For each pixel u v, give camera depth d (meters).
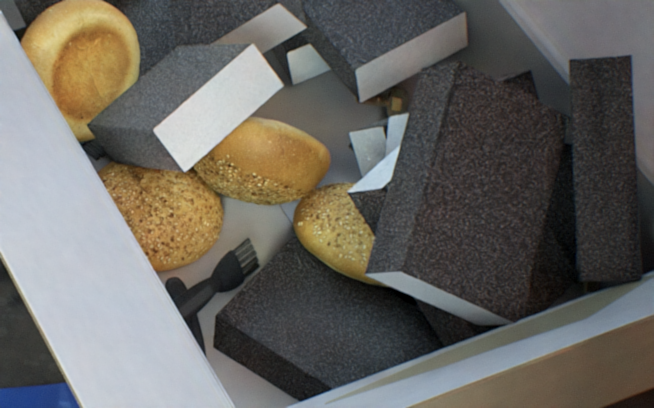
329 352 0.953
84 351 0.812
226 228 1.040
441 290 0.847
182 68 0.995
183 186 1.011
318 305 0.972
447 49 1.041
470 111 0.859
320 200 0.983
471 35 1.043
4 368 0.981
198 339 0.984
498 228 0.863
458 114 0.856
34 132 0.921
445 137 0.852
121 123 0.981
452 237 0.851
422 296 0.867
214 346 0.986
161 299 0.870
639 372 0.958
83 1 1.016
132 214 1.002
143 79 1.027
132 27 1.034
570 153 0.958
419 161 0.854
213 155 0.982
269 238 1.036
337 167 1.069
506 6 0.999
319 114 1.095
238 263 1.009
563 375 0.926
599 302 0.851
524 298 0.904
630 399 0.975
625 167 0.871
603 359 0.932
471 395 0.901
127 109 0.996
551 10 0.985
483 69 1.042
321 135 1.084
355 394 0.815
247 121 0.973
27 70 0.961
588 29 0.971
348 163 1.071
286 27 1.031
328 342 0.957
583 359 0.923
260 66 0.950
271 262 0.989
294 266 0.988
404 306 0.972
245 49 0.946
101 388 0.799
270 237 1.036
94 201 0.903
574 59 0.873
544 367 0.912
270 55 1.124
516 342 0.821
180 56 1.018
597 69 0.871
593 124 0.872
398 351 0.954
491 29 1.020
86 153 1.073
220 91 0.944
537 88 0.995
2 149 0.895
